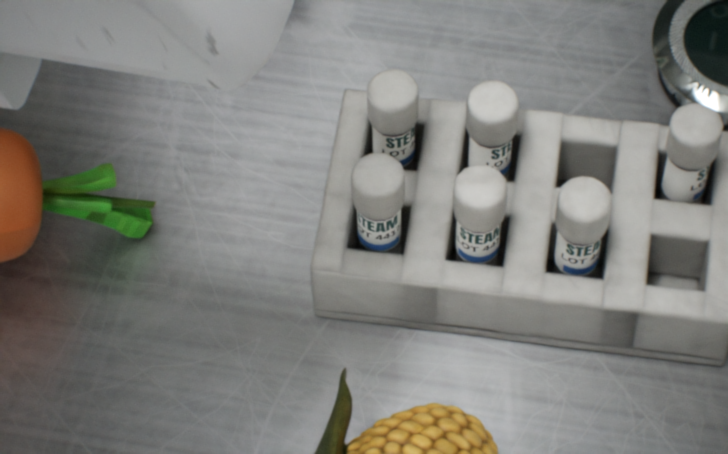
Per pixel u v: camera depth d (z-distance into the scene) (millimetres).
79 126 559
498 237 504
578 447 505
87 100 564
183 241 539
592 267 505
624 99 560
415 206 513
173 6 350
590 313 501
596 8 577
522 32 573
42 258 537
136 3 359
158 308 528
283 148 554
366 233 505
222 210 544
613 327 506
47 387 517
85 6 371
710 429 507
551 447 505
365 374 517
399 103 499
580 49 569
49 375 519
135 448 507
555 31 573
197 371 519
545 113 527
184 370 519
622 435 507
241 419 511
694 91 544
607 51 569
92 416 512
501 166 518
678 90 546
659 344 510
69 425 511
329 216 512
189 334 524
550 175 517
